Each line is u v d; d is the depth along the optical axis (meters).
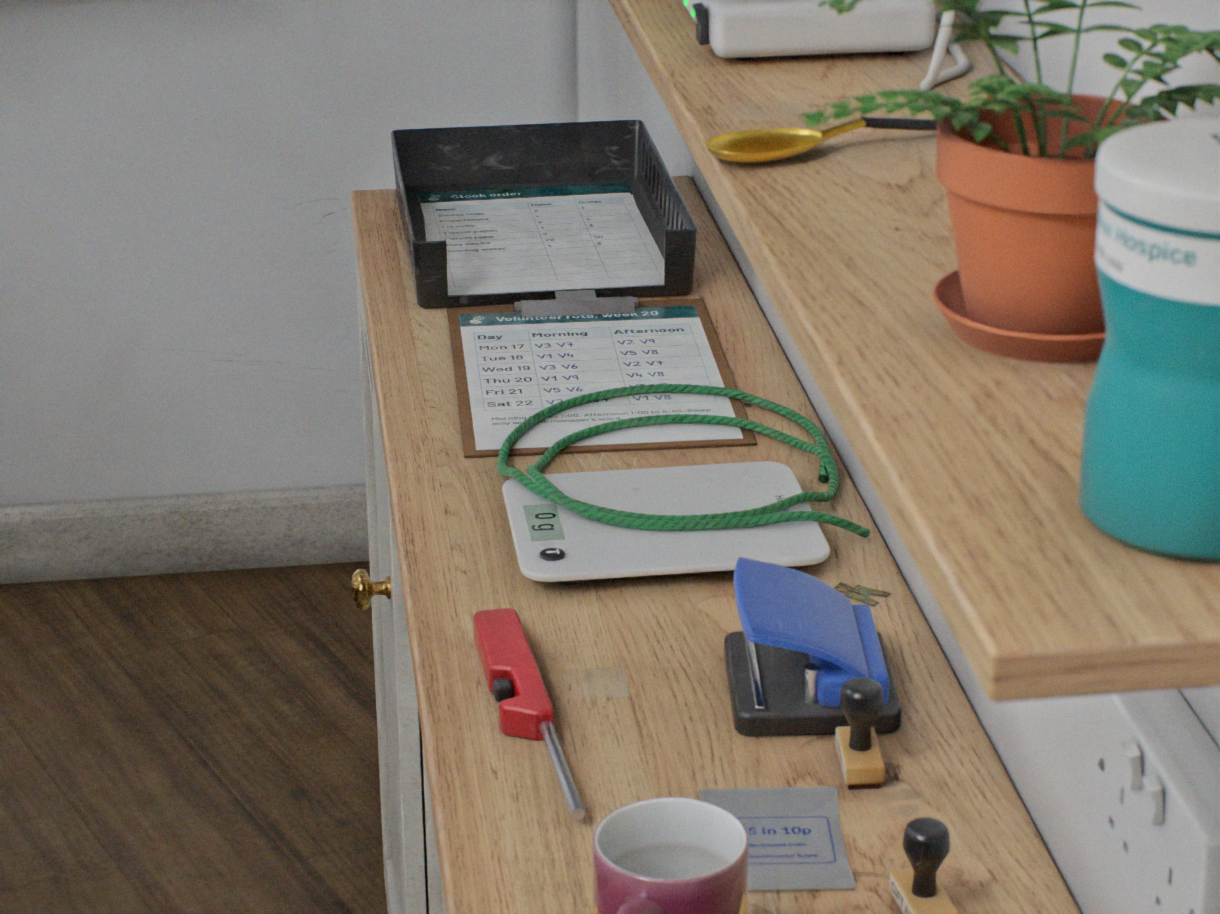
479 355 2.206
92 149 3.592
